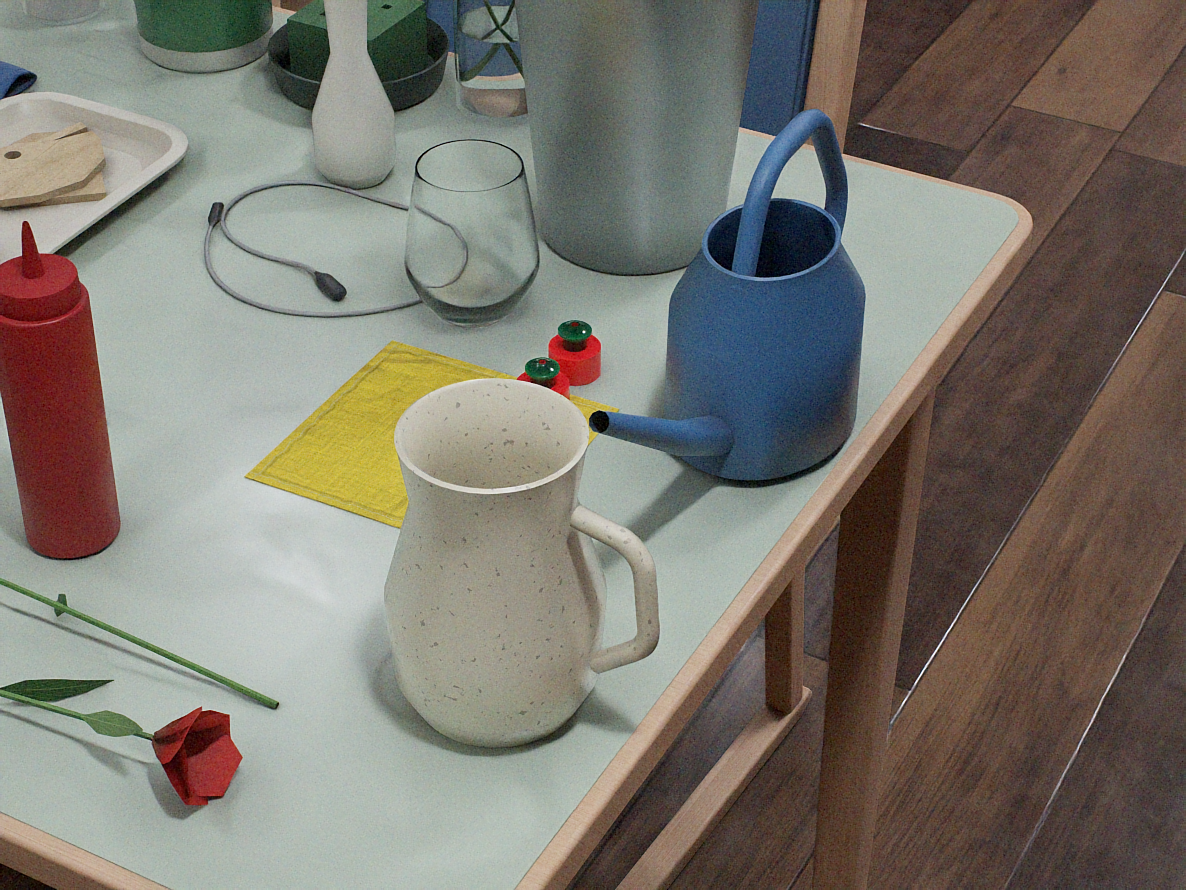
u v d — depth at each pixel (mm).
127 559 1263
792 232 1357
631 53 1394
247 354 1433
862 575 1740
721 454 1306
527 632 1087
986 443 2609
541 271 1518
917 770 2169
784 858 2073
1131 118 3270
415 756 1136
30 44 1793
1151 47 3462
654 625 1090
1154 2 3595
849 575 1746
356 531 1286
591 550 1115
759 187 1248
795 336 1270
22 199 1564
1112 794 2144
